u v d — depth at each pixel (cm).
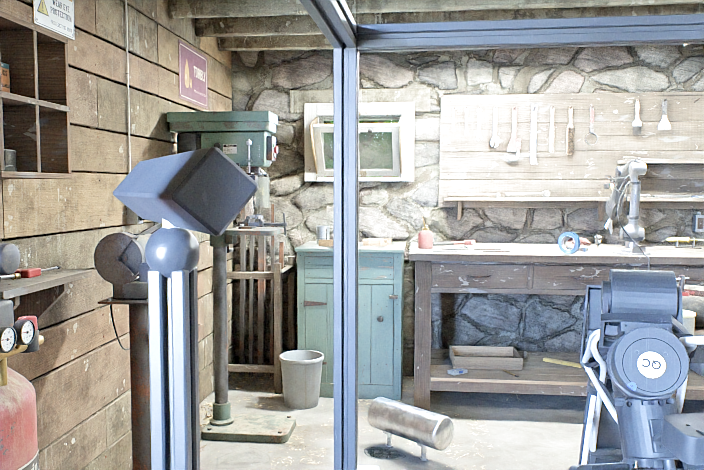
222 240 329.9
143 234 217.8
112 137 270.7
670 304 65.1
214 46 401.6
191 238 34.0
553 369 385.0
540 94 415.9
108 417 269.4
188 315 34.0
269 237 444.7
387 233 435.2
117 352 277.0
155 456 34.3
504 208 426.0
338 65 113.3
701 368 371.7
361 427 346.4
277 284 397.3
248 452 313.4
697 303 188.4
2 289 164.6
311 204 440.3
